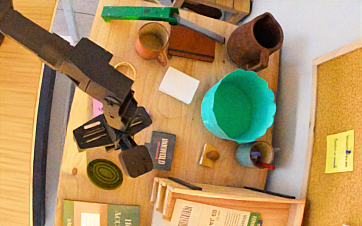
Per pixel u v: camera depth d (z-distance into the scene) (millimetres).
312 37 808
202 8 1526
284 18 995
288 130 860
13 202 671
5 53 714
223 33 921
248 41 768
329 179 617
